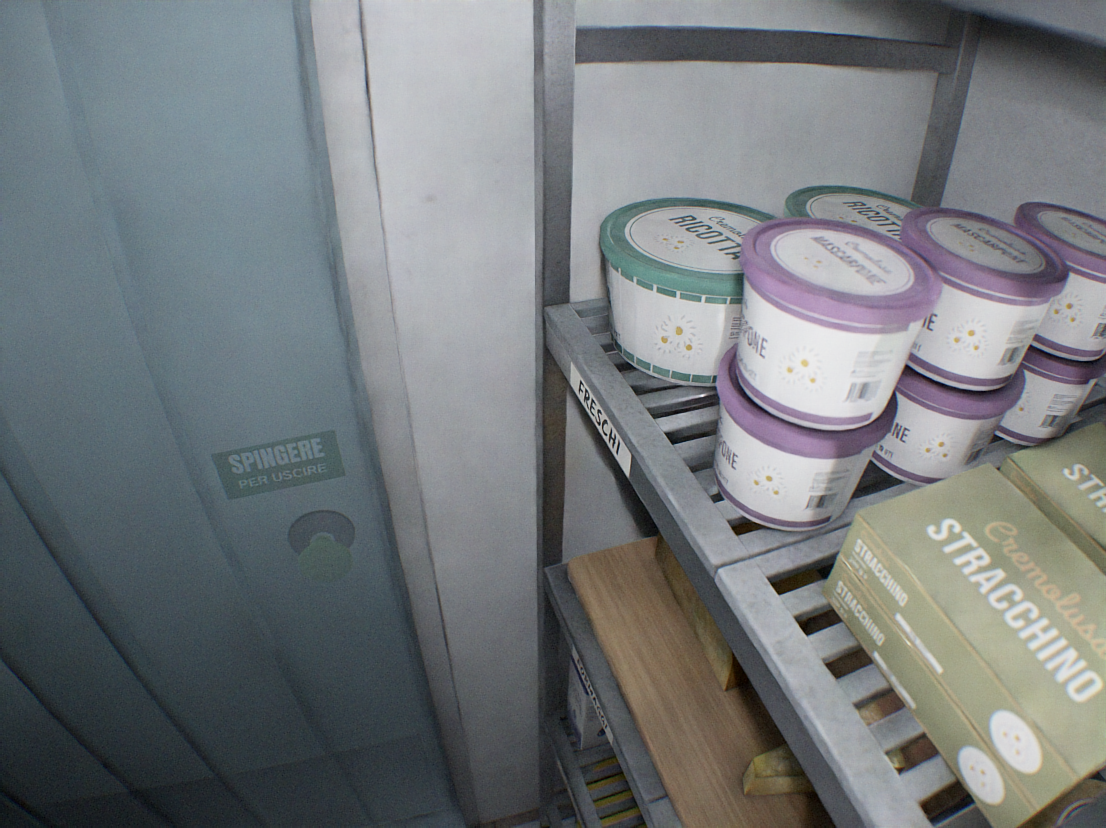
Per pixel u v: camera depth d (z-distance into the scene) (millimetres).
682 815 611
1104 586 295
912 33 662
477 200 639
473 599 986
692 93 638
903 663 324
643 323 534
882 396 365
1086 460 372
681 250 527
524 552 958
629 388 551
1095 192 569
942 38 675
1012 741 254
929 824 273
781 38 569
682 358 535
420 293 678
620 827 972
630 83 614
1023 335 376
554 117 550
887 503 349
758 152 700
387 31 523
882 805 284
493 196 642
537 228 625
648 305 520
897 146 748
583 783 1032
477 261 677
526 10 546
